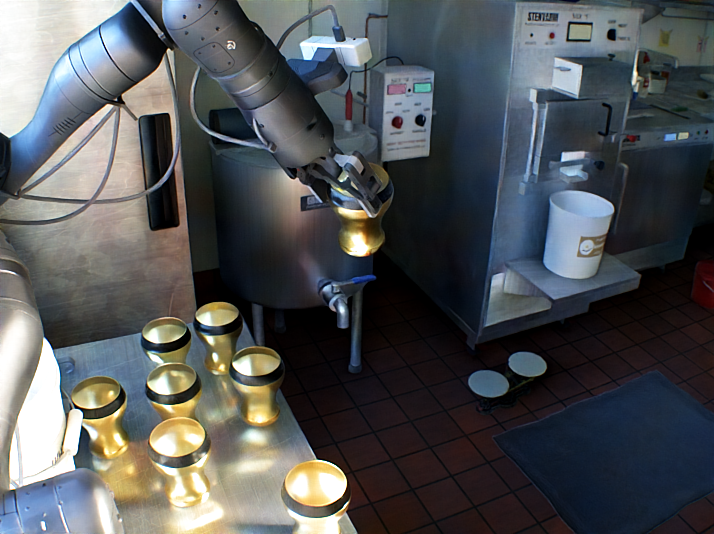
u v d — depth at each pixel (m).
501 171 2.168
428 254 2.761
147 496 0.827
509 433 2.193
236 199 2.013
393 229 3.049
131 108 1.761
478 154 2.270
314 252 2.049
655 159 2.725
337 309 1.979
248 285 2.139
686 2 3.275
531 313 2.558
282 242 2.021
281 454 0.914
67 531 0.387
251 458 0.904
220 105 2.711
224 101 2.710
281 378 0.935
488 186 2.247
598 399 2.347
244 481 0.863
